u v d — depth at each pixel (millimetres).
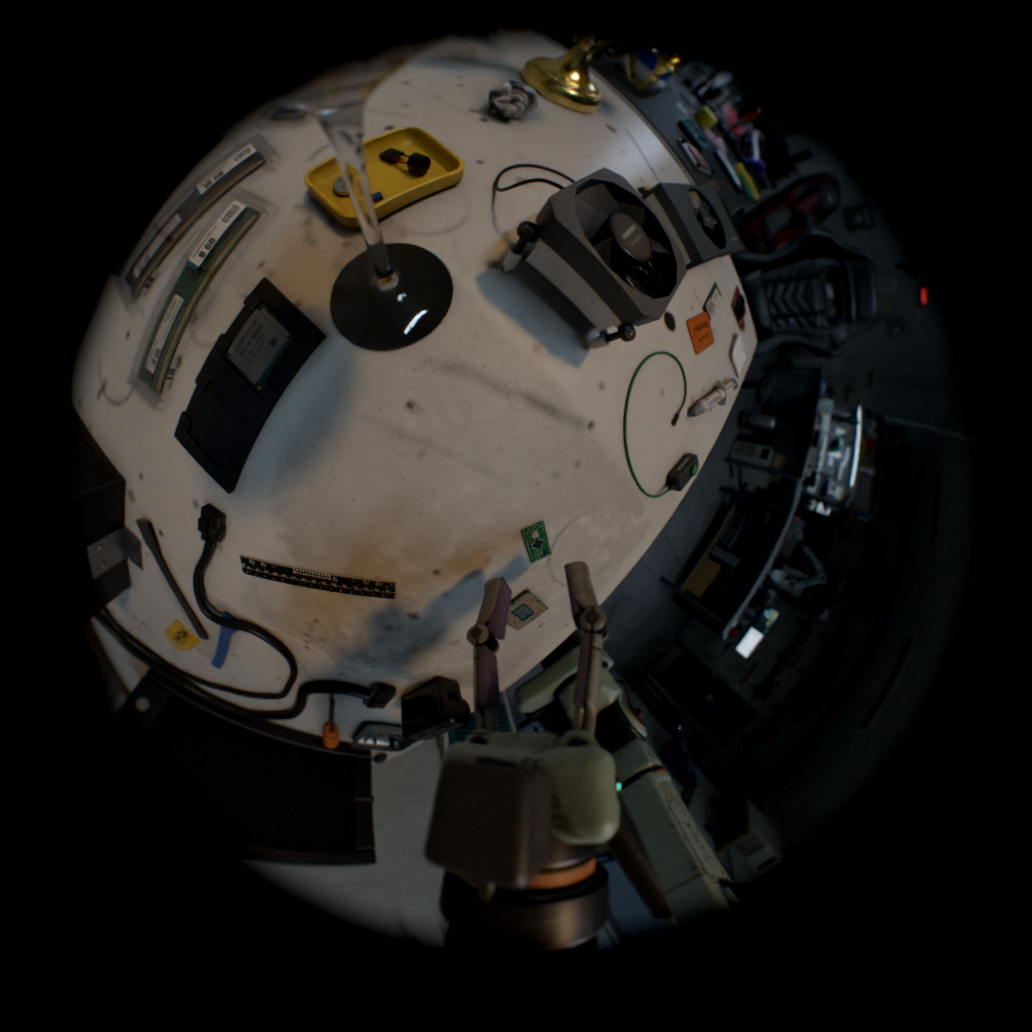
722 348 191
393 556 129
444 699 154
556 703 293
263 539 89
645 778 113
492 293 101
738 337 190
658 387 167
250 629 86
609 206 58
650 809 77
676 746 880
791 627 1867
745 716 1579
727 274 162
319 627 120
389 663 154
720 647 2369
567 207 51
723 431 1577
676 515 1584
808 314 334
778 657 1776
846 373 1179
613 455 169
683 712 2324
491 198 73
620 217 59
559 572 187
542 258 77
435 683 171
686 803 451
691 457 198
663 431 184
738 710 1724
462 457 128
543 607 189
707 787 602
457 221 75
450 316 99
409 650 157
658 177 86
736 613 1126
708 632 2653
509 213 82
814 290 258
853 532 1549
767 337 515
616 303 83
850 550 1509
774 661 1790
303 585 107
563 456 152
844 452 987
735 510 1827
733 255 384
